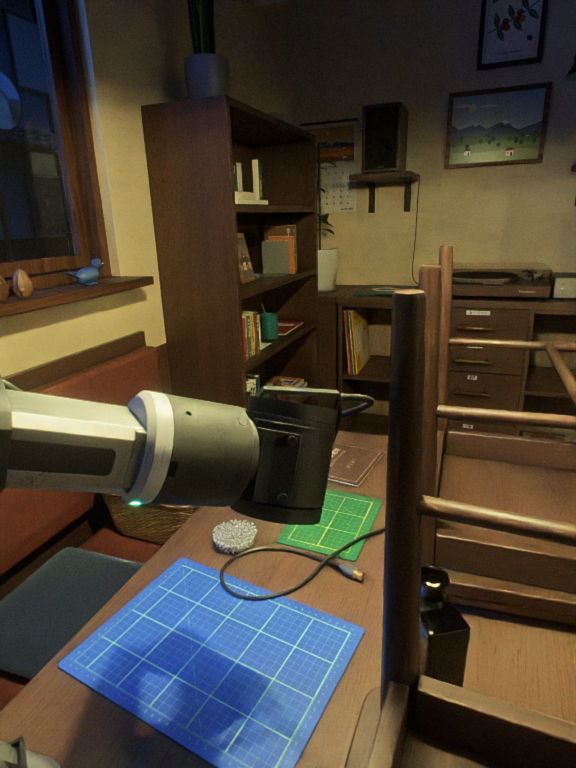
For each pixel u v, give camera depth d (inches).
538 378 90.00
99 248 54.42
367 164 88.47
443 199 94.88
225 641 23.73
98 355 52.45
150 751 18.98
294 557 29.61
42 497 44.59
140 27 55.44
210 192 56.47
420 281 21.16
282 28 90.88
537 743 15.61
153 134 56.87
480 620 24.60
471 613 25.05
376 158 87.87
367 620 24.82
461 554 24.91
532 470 34.93
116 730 19.81
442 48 87.69
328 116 97.90
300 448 11.04
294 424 11.06
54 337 47.86
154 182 58.65
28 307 40.20
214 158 55.09
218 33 70.68
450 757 16.64
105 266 55.15
